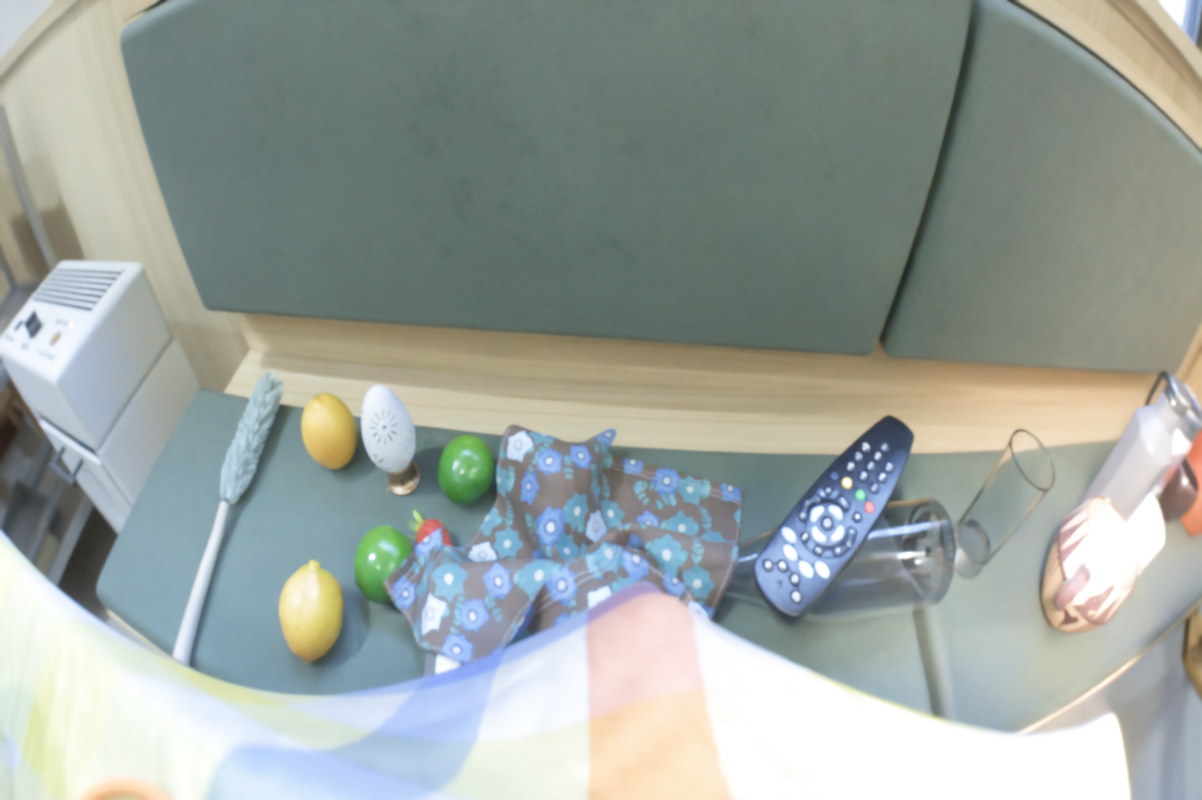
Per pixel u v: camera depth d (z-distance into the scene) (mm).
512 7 359
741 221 442
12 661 84
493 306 531
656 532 393
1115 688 459
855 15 320
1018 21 276
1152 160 272
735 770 151
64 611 113
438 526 430
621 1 348
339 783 113
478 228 479
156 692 108
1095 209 339
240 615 378
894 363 591
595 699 199
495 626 344
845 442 585
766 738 163
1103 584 231
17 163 471
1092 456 435
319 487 486
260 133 435
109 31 431
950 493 447
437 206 469
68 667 94
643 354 632
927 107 346
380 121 423
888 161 383
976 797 82
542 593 339
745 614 393
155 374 570
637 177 431
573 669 218
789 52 350
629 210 451
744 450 588
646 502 475
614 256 480
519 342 644
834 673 345
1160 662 410
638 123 403
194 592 368
